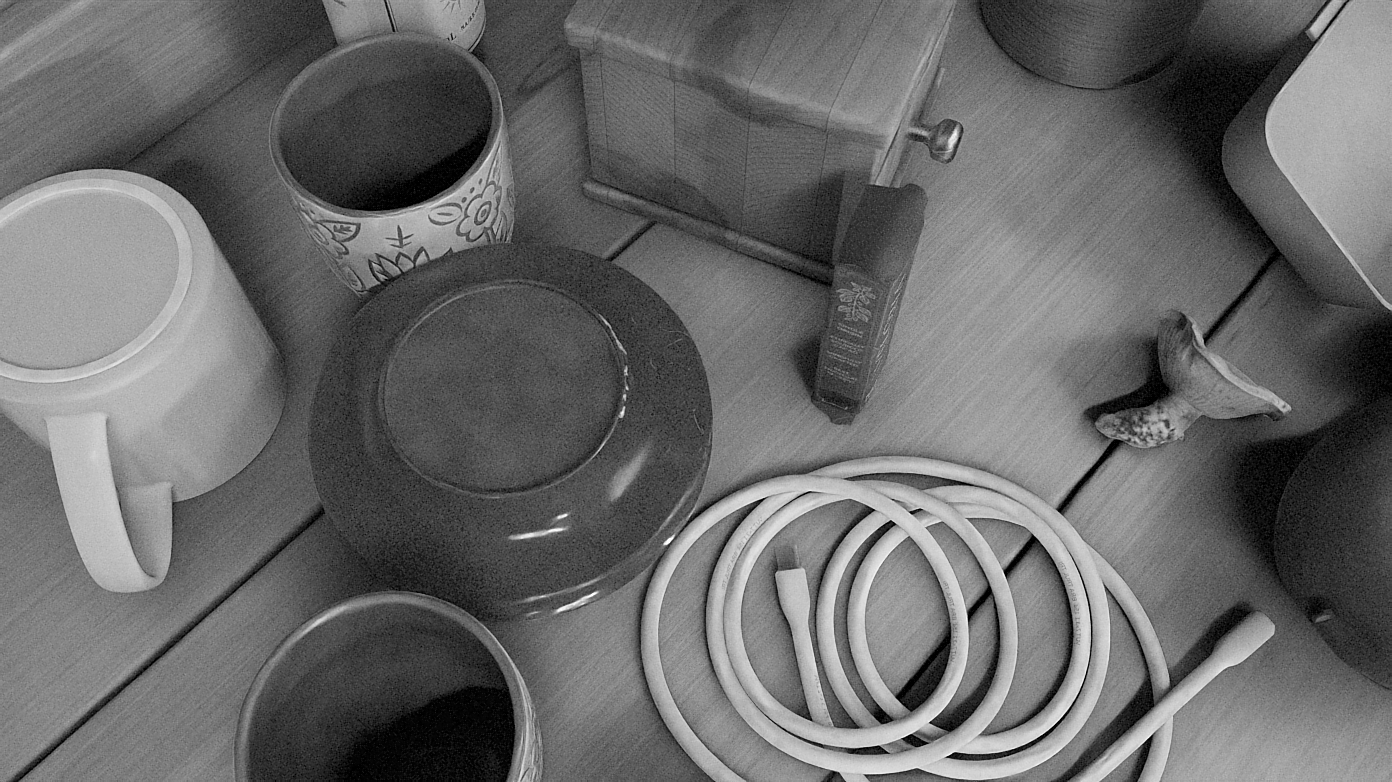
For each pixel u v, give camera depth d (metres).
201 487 0.478
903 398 0.505
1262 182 0.477
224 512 0.480
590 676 0.454
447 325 0.416
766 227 0.517
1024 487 0.489
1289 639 0.463
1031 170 0.557
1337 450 0.433
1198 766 0.442
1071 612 0.464
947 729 0.447
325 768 0.405
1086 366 0.513
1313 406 0.506
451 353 0.411
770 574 0.472
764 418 0.501
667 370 0.426
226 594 0.469
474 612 0.397
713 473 0.490
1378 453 0.418
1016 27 0.568
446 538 0.396
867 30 0.452
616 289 0.441
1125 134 0.566
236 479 0.486
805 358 0.513
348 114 0.481
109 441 0.429
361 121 0.487
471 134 0.492
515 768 0.343
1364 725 0.449
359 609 0.364
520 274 0.441
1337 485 0.421
